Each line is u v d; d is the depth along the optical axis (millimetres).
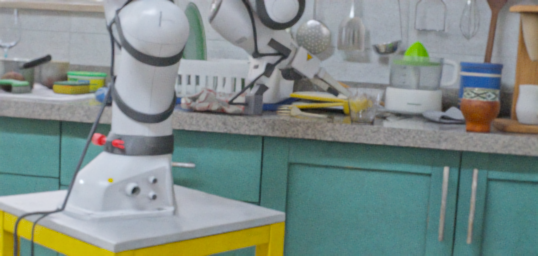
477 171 1724
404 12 2329
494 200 1773
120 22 1399
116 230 1285
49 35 2521
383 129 1752
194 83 2053
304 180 1842
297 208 1851
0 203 1450
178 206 1496
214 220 1397
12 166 1954
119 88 1413
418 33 2328
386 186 1811
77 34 2505
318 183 1837
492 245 1784
